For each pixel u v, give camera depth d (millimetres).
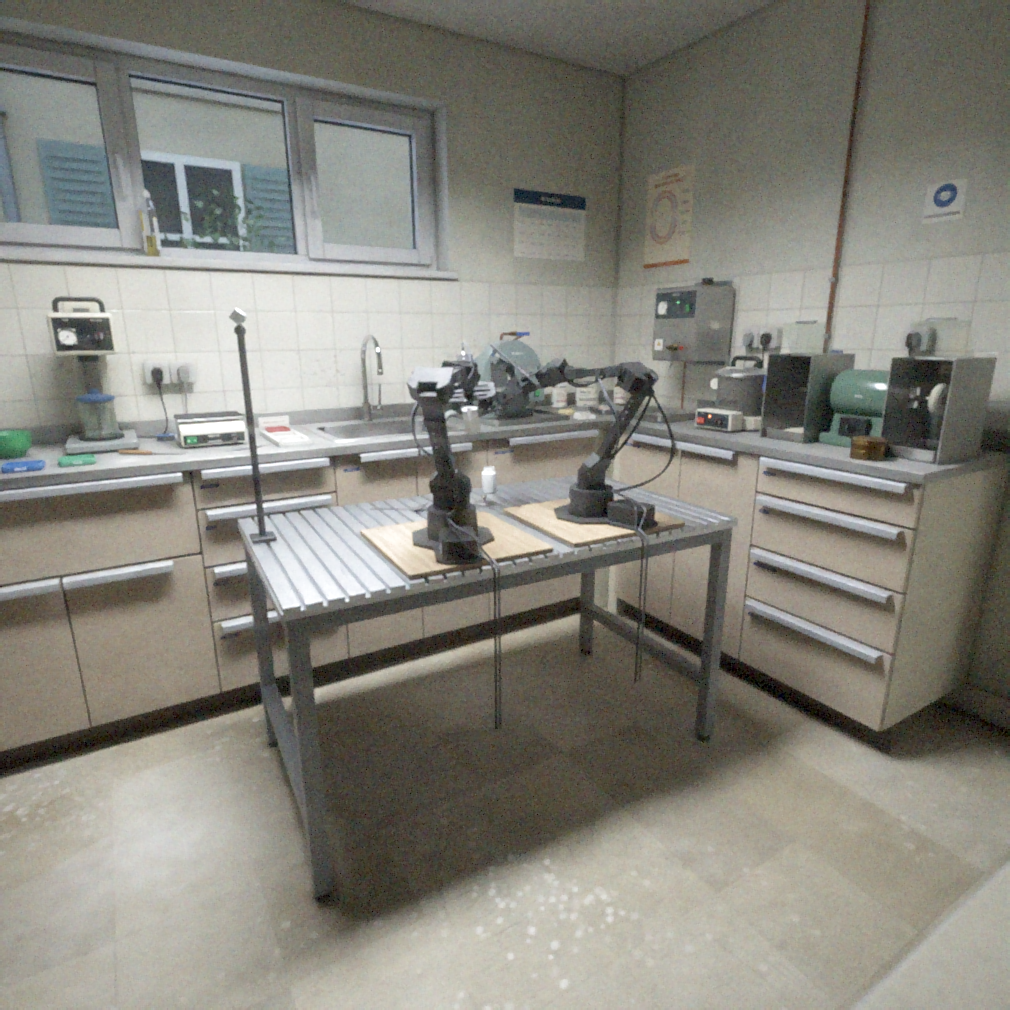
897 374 1860
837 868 1539
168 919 1414
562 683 2357
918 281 2101
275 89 2438
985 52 1867
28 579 1766
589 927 1390
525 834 1648
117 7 2049
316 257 2631
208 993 1255
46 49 2075
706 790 1803
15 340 2098
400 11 2450
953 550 1880
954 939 391
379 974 1290
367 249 2731
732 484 2223
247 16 2236
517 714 2167
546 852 1591
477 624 2701
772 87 2445
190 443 2064
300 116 2484
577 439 2670
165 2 2110
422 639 2573
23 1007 1231
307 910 1434
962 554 1919
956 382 1721
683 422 2632
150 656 1979
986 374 1800
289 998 1245
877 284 2213
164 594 1960
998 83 1851
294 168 2533
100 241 2244
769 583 2150
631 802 1759
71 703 1892
